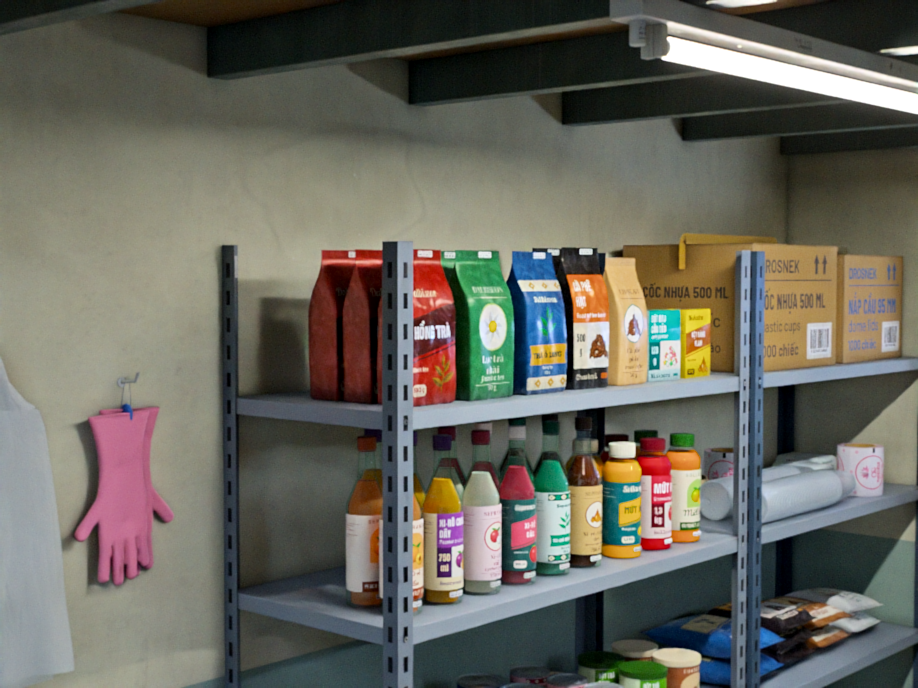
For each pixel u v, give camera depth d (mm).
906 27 2163
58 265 2281
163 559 2460
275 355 2638
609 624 3493
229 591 2554
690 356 3025
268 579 2644
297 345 2679
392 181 2858
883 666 3956
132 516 2373
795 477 3459
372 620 2344
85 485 2334
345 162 2757
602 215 3410
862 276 3593
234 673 2553
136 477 2374
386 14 2187
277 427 2648
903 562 3905
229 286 2522
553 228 3266
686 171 3687
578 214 3337
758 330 3106
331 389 2460
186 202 2470
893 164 3882
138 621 2424
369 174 2808
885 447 3928
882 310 3695
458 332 2467
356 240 2787
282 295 2646
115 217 2360
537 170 3213
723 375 3113
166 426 2455
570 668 3376
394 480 2258
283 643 2678
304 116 2672
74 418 2314
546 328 2617
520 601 2509
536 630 3271
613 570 2743
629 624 3560
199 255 2496
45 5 1889
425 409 2317
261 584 2615
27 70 2227
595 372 2747
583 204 3351
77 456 2321
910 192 3852
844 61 2132
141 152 2395
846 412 4004
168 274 2446
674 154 3641
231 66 2446
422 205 2928
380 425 2281
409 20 2154
